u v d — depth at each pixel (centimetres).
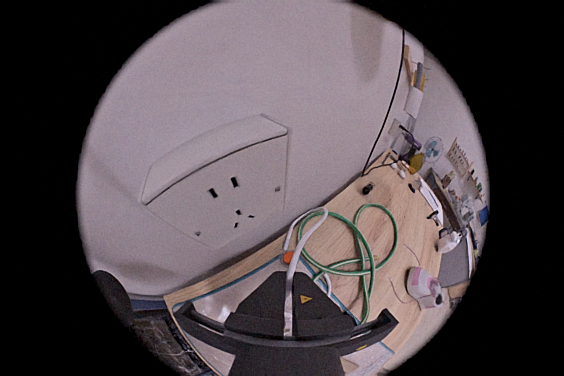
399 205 31.3
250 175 6.1
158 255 8.3
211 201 5.6
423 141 75.4
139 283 6.6
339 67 5.9
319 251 24.0
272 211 10.8
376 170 41.9
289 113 8.1
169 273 12.1
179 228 5.1
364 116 14.7
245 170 5.7
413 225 26.0
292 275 10.6
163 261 9.5
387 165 45.6
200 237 6.9
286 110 7.8
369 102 12.4
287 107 7.6
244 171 5.7
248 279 20.1
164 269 10.5
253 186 6.9
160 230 7.2
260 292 7.7
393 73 7.8
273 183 7.9
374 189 35.2
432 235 21.7
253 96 5.6
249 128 5.2
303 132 10.6
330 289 18.3
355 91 9.3
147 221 5.6
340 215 27.9
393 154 55.1
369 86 9.3
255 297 7.0
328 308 5.7
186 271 15.5
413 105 12.6
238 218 8.3
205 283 18.1
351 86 8.4
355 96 10.0
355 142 20.0
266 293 7.7
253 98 5.8
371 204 30.1
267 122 5.7
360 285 18.4
